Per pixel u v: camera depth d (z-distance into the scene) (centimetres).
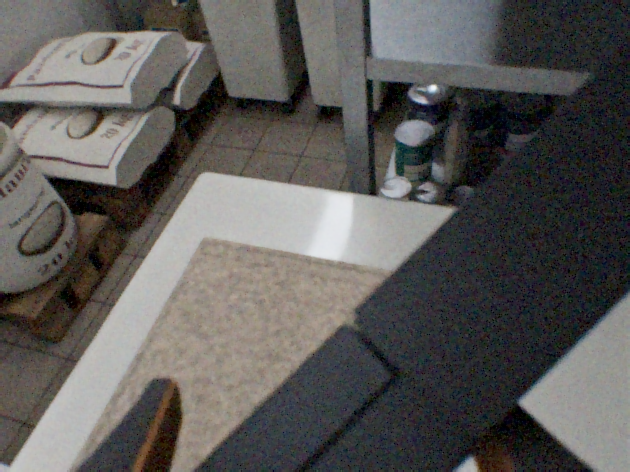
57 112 193.7
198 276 61.9
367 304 7.9
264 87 214.5
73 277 163.4
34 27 214.5
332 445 7.5
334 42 189.1
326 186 195.4
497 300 7.4
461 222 7.9
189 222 68.6
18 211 142.4
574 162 7.7
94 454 7.8
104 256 176.0
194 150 217.8
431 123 107.4
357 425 7.5
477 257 7.7
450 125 96.6
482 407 7.1
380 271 59.7
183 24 246.5
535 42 62.4
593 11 65.7
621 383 48.8
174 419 9.5
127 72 175.2
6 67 205.2
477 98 103.8
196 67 206.4
